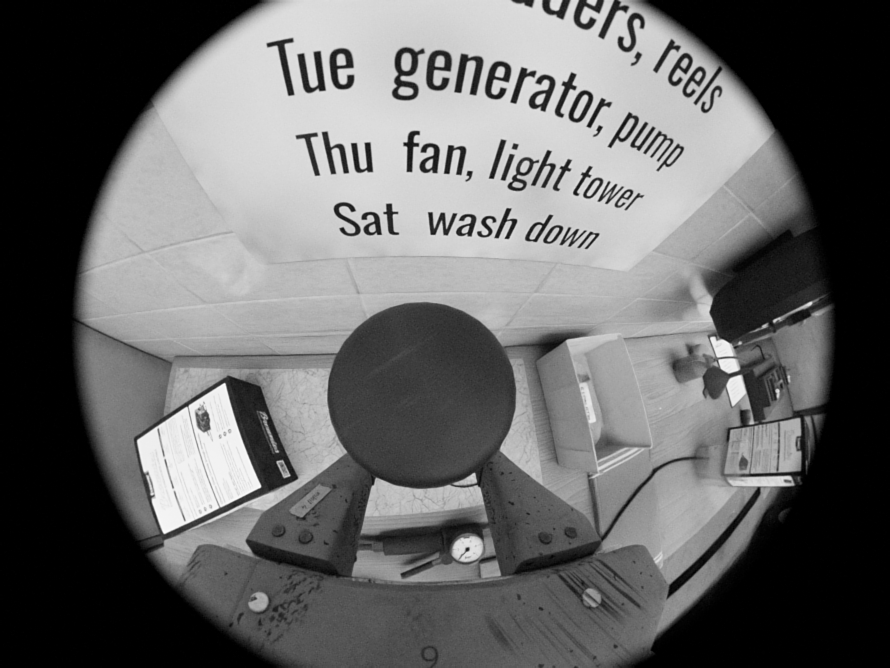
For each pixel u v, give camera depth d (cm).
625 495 38.8
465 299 29.5
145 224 9.4
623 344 40.3
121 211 7.3
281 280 20.8
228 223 12.7
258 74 5.4
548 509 7.1
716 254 21.7
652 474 41.1
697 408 52.1
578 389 35.2
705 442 47.8
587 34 5.3
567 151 11.7
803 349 194.1
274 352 39.7
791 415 195.0
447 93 8.6
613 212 16.5
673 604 79.4
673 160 11.0
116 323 18.7
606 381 45.0
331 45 5.4
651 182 13.2
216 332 28.6
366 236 17.5
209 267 16.3
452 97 8.8
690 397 53.1
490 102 9.1
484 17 5.1
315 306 26.6
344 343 7.2
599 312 37.8
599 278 27.1
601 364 46.4
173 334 26.4
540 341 49.8
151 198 8.1
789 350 225.4
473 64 7.2
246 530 26.2
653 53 5.2
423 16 5.0
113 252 9.5
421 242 19.0
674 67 5.4
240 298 22.0
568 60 6.7
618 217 17.0
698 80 5.4
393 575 28.7
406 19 5.1
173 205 9.5
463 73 7.6
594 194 14.9
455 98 8.8
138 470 22.5
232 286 19.8
